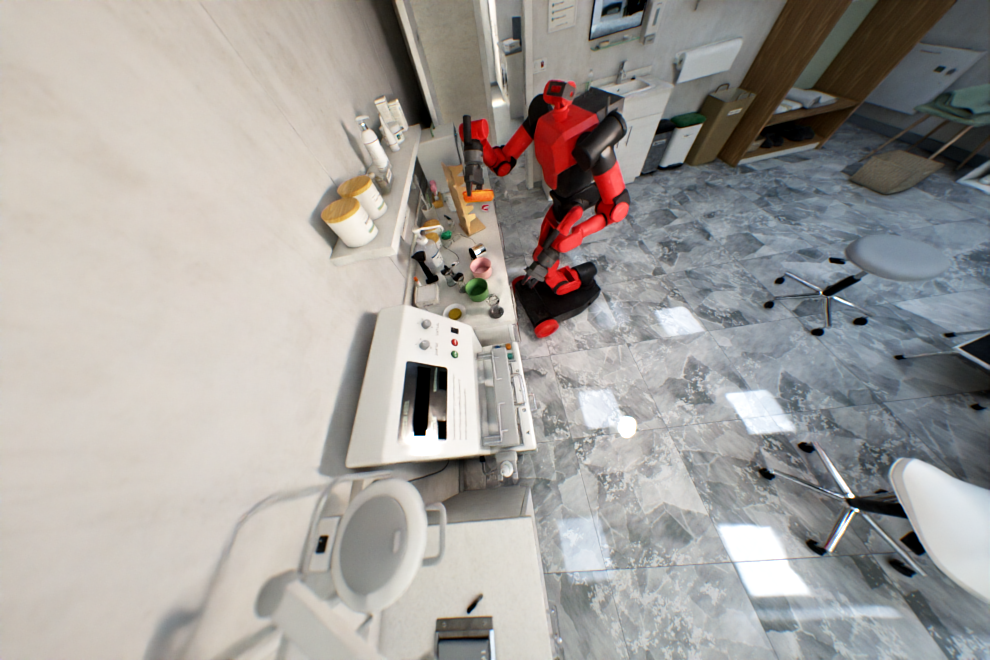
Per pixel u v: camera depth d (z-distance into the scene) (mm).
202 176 394
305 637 239
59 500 231
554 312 1783
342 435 591
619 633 1021
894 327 1464
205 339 362
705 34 2054
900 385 1306
